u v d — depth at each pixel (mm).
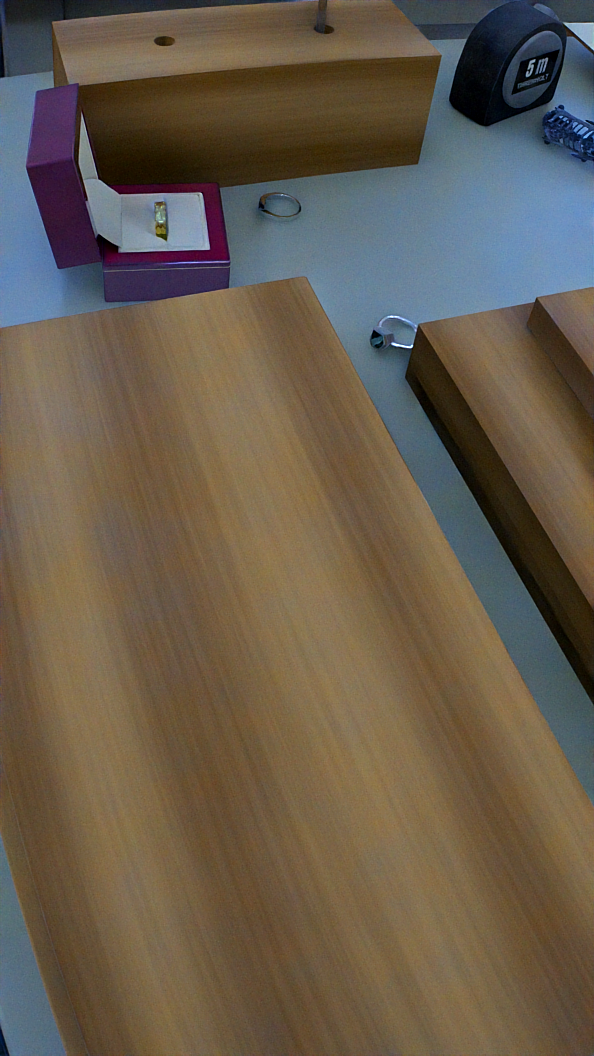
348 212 488
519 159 552
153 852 210
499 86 552
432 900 213
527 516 333
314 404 327
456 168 534
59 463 290
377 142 507
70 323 334
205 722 239
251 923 202
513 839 228
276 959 196
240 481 298
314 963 197
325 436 318
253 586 272
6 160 475
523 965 203
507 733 250
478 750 246
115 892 201
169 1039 177
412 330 432
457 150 548
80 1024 175
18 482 282
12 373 313
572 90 629
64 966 184
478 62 552
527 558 338
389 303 443
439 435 389
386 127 503
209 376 328
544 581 330
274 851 216
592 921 213
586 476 344
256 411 320
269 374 333
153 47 444
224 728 239
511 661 268
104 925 194
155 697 241
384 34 489
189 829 216
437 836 226
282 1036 182
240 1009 185
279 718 243
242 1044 179
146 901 201
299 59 455
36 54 616
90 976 184
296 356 342
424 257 471
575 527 327
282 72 451
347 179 509
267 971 193
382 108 492
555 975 201
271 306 358
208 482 296
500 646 271
